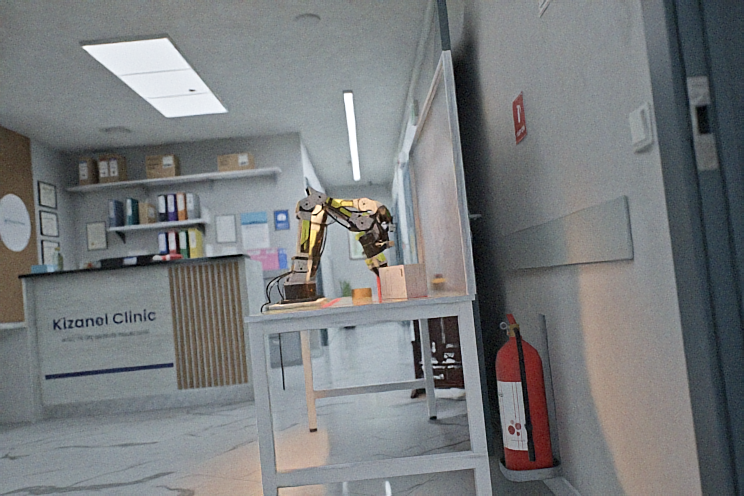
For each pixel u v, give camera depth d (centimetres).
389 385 340.0
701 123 107.2
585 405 174.8
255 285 496.1
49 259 647.8
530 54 194.7
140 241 708.2
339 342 856.7
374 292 1126.4
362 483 243.3
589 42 146.7
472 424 192.7
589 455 175.6
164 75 486.3
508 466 205.4
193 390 459.5
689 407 116.1
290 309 220.7
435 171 257.2
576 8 152.8
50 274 449.3
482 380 261.6
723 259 104.3
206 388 459.6
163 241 678.6
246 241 708.0
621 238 136.4
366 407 391.1
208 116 619.3
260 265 528.4
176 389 459.5
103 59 443.5
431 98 243.4
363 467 191.6
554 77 174.1
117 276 464.1
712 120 105.6
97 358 460.7
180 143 714.6
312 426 338.3
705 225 104.7
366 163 942.5
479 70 272.5
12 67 450.6
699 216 105.7
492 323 298.8
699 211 105.8
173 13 390.8
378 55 497.8
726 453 103.5
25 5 362.5
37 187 639.5
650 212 124.1
